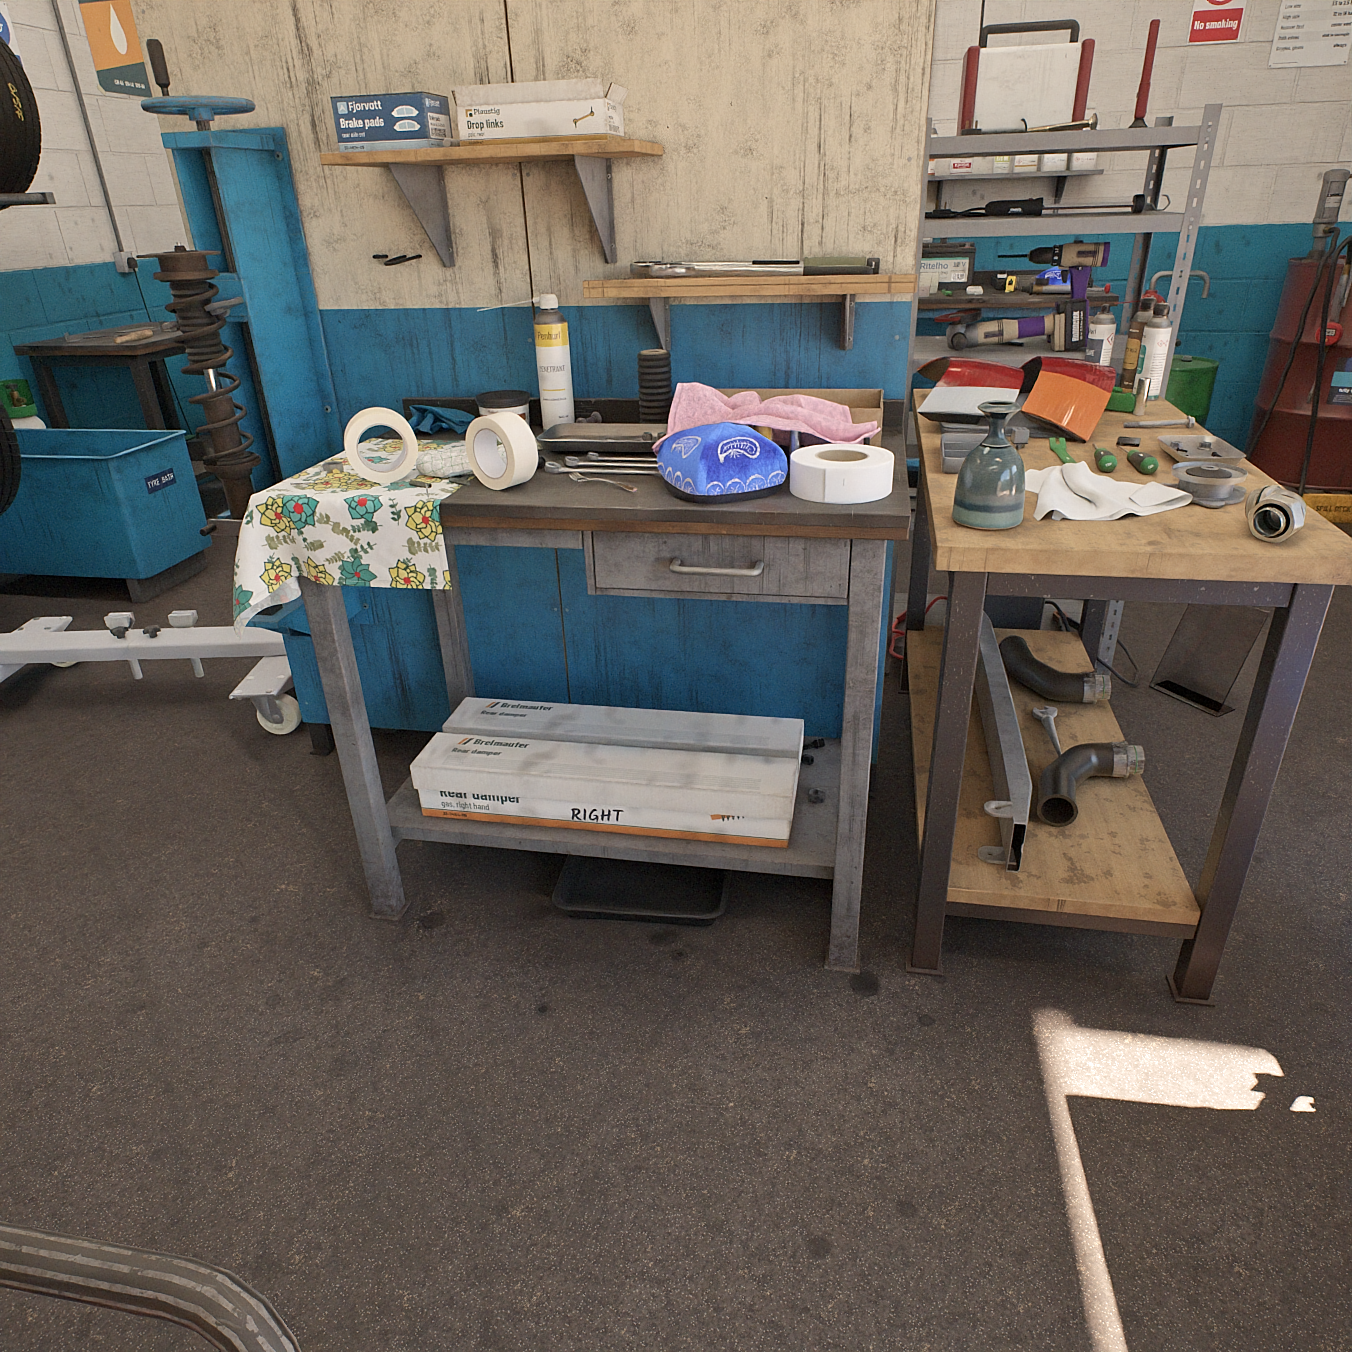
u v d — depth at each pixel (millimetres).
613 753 1910
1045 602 2790
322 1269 1327
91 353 3896
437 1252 1343
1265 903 1933
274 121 1865
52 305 4165
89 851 2218
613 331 1924
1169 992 1730
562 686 2330
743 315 1863
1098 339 2277
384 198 1891
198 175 1794
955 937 1874
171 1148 1506
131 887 2094
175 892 2074
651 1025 1699
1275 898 1946
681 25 1666
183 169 1754
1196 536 1387
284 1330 378
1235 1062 1589
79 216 4277
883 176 1711
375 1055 1658
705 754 1896
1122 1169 1423
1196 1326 1225
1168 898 1658
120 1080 1627
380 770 2496
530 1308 1271
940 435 2002
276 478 2039
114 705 2876
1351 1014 1671
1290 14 3865
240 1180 1452
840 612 2106
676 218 1807
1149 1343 1209
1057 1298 1261
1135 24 3976
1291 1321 1227
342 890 2062
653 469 1603
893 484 1500
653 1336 1235
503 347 1981
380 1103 1569
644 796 1818
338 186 1897
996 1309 1251
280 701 2629
